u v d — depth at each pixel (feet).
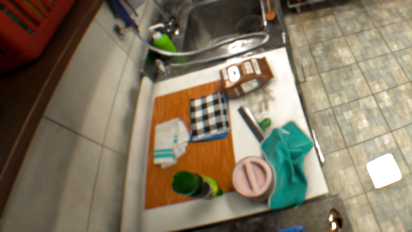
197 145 2.349
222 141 2.404
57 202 1.139
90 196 1.433
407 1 8.544
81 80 1.716
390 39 7.296
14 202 0.866
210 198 1.756
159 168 2.131
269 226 1.870
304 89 6.145
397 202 4.327
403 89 6.140
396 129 5.427
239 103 2.738
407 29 7.586
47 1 0.920
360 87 6.194
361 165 4.875
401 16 7.993
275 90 2.872
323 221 1.922
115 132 1.996
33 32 0.876
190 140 2.331
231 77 2.689
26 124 0.608
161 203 1.895
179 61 3.193
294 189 2.099
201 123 2.468
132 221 1.670
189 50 3.635
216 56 3.261
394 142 5.211
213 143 2.380
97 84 1.918
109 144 1.859
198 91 2.820
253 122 2.547
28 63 0.809
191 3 4.135
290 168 2.153
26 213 0.909
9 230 0.782
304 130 2.541
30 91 0.703
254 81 2.732
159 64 2.847
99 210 1.464
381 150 5.094
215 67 3.089
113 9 2.367
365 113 5.709
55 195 1.145
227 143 2.393
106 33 2.214
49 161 1.191
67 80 1.553
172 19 3.558
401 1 8.536
